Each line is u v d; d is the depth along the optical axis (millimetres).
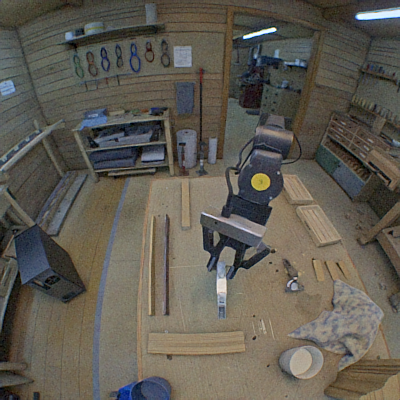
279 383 305
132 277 1302
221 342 387
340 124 1879
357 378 224
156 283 521
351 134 1743
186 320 444
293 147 2412
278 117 398
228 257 588
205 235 346
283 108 3034
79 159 2244
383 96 1282
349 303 397
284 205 762
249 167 227
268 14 1031
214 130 2165
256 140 267
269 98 3314
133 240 1545
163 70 1512
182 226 653
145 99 1761
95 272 1310
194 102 1855
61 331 939
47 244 1031
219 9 1019
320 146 2357
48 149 1788
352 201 1912
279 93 2894
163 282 524
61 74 1320
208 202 769
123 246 1498
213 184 855
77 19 886
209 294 500
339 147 2172
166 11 1007
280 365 333
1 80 864
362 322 320
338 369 303
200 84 1644
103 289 1215
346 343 330
